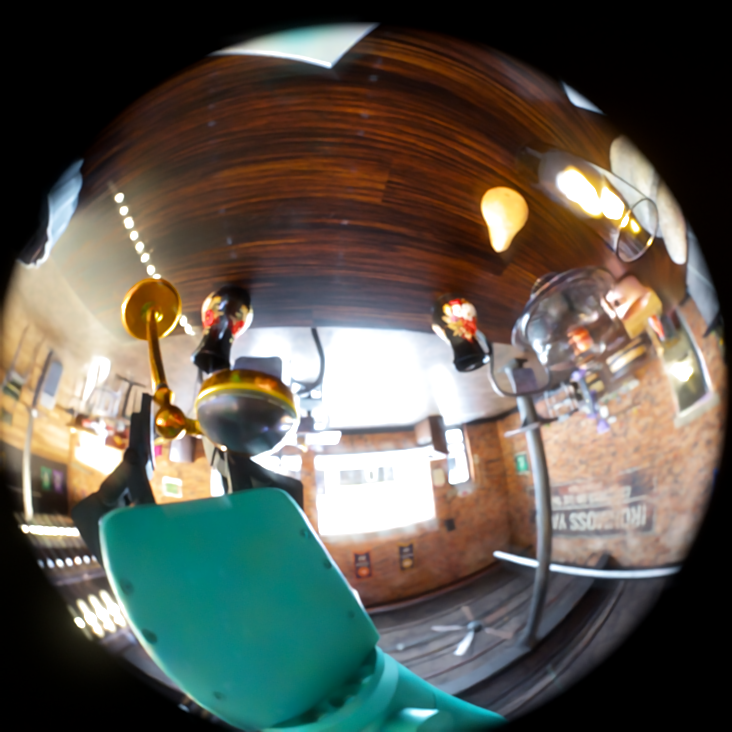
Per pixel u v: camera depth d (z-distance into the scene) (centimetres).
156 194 9.7
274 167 13.7
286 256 27.1
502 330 48.4
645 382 150.6
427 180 16.8
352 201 20.0
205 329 26.4
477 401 444.5
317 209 20.6
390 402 387.0
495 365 272.1
